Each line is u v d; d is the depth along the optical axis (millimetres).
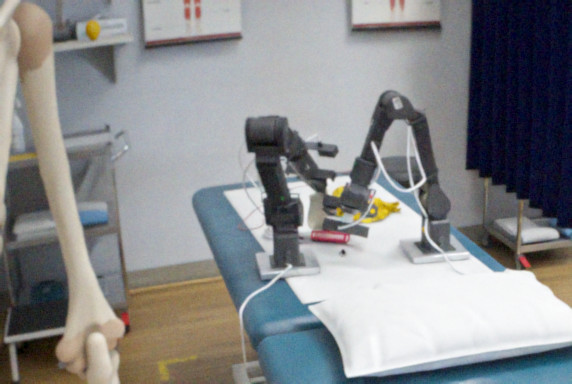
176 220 3857
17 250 3550
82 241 723
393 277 2179
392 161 3808
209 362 3305
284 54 3711
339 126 3953
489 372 1748
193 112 3674
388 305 1774
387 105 2077
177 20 3429
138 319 3650
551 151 3384
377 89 3941
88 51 3379
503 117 3776
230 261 2289
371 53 3854
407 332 1690
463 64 4037
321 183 2325
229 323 3617
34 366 3256
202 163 3789
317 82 3823
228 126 3761
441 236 2264
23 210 3559
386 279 2167
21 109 3370
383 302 1790
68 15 3277
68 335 740
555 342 1763
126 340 3468
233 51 3621
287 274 2169
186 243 3921
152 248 3869
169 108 3625
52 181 685
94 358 753
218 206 2716
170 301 3820
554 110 3308
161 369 3248
